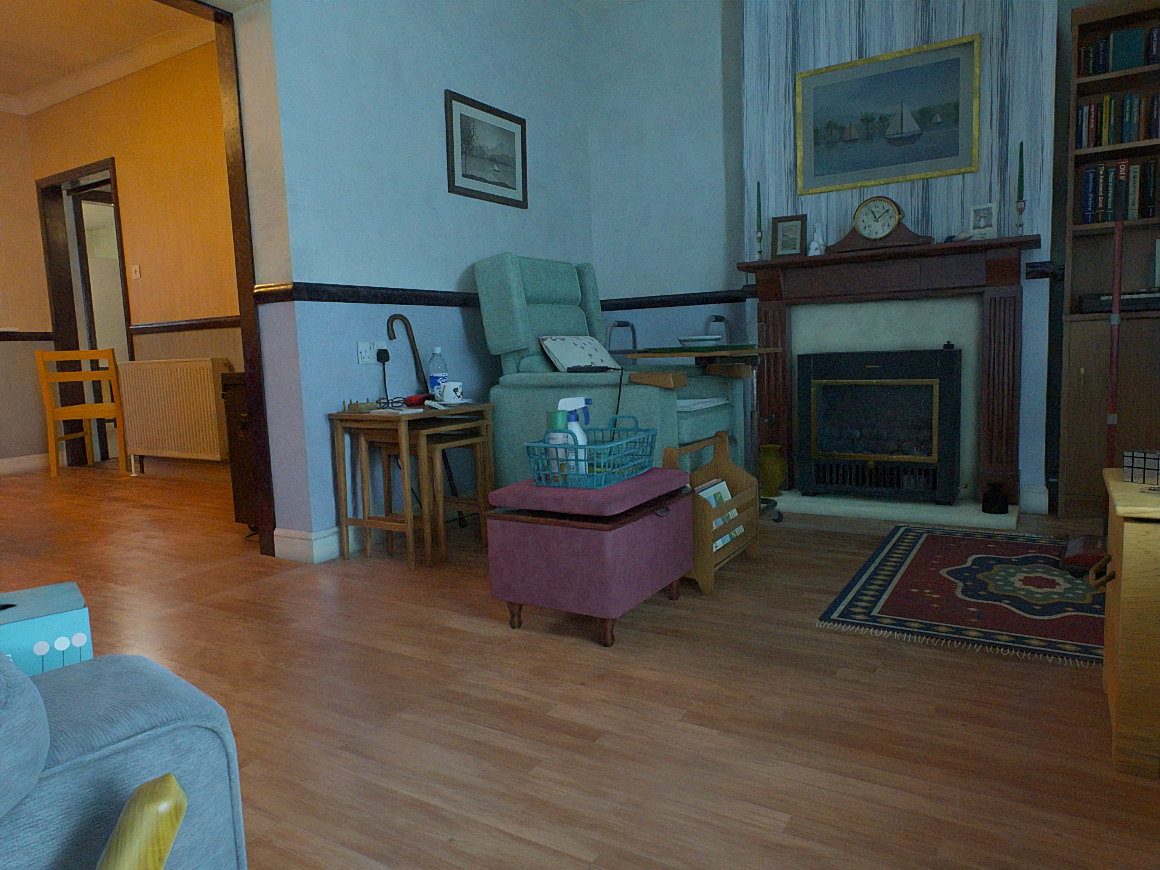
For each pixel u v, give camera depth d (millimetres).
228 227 4403
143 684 551
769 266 3339
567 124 4067
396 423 2562
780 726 1455
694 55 3885
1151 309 2781
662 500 2040
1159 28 2816
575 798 1248
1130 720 1243
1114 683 1294
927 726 1434
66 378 5162
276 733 1504
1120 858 1058
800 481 3346
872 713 1492
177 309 4753
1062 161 3133
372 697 1646
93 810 470
